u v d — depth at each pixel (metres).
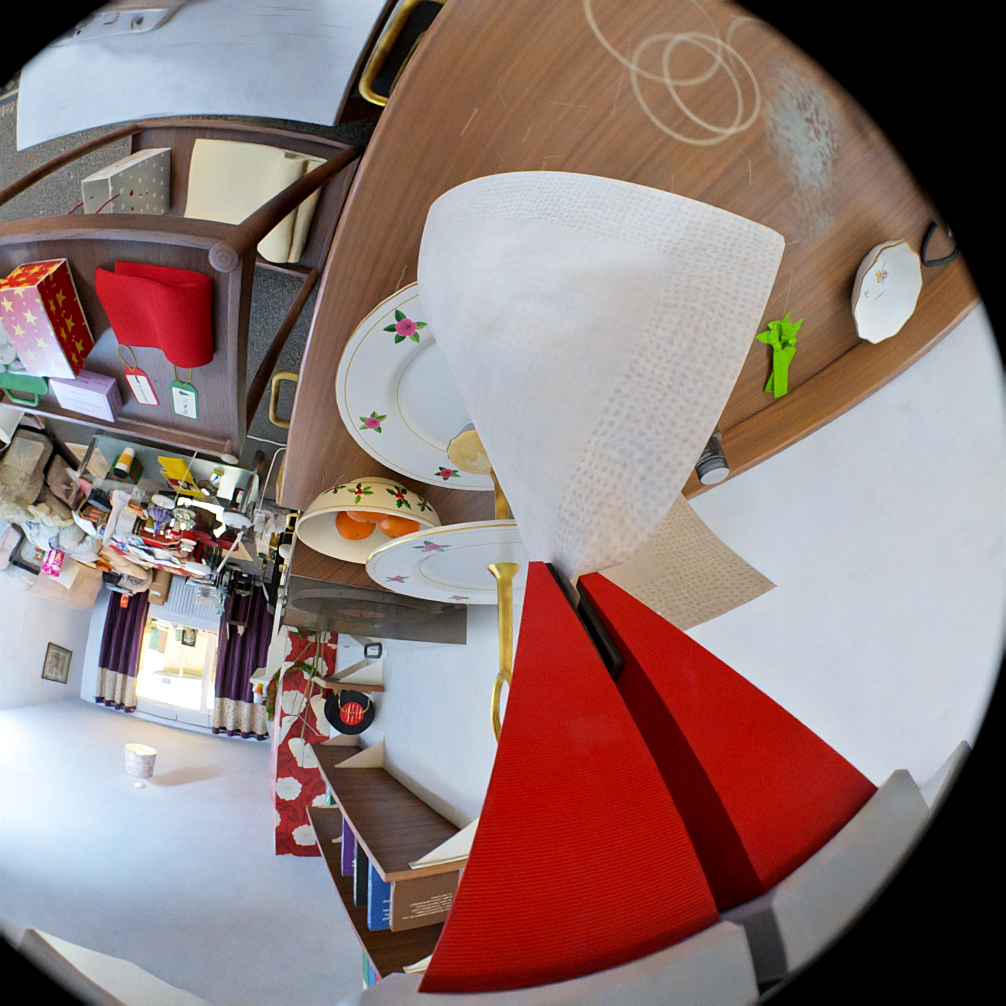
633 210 0.055
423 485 0.440
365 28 0.076
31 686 1.918
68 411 0.393
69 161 0.179
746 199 0.092
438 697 0.807
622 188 0.056
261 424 1.561
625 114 0.079
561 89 0.076
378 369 0.232
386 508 0.353
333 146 0.464
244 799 2.067
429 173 0.131
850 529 0.160
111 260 0.205
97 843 0.727
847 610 0.149
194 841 1.216
